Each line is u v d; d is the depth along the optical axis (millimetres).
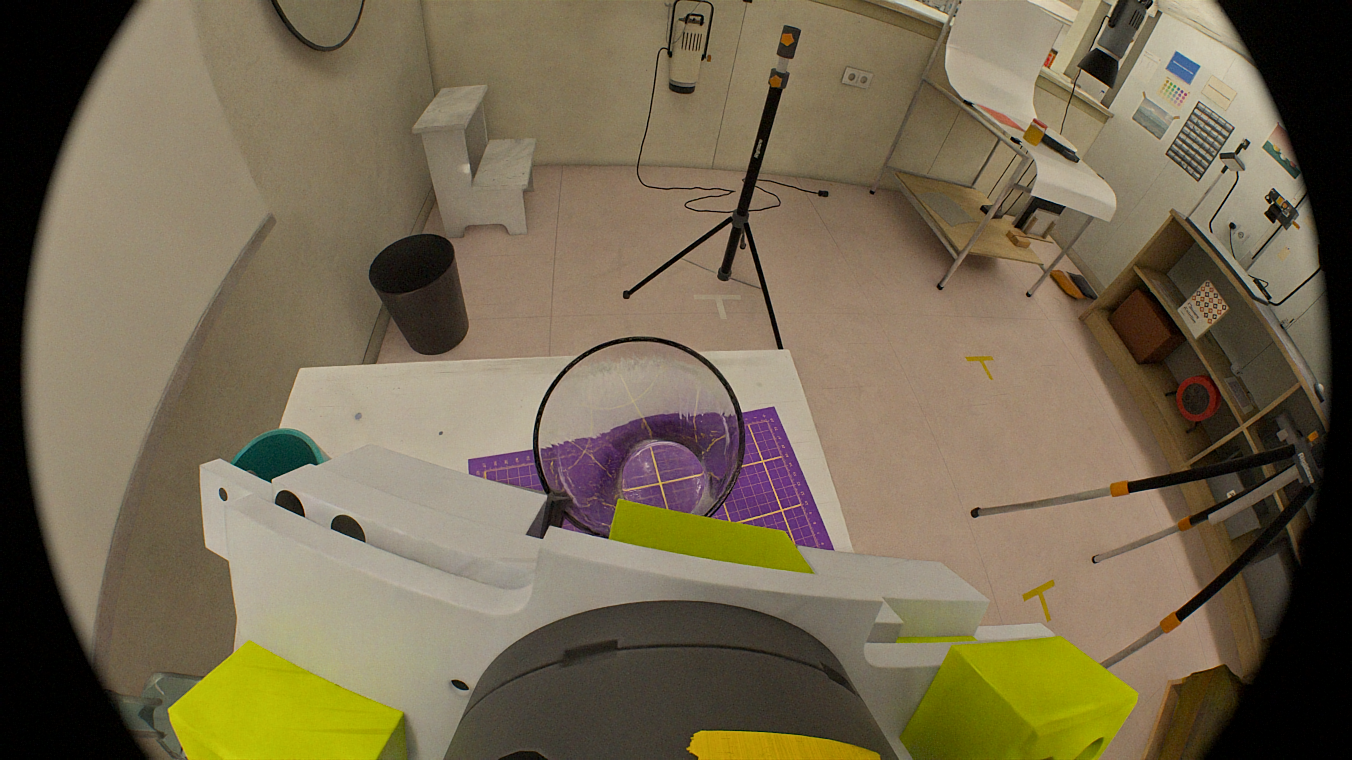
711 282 1641
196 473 485
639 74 1704
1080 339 1881
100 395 248
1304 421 881
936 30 1573
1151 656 899
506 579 57
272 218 571
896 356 1556
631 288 1506
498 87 1636
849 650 50
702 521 66
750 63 1713
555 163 2007
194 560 443
